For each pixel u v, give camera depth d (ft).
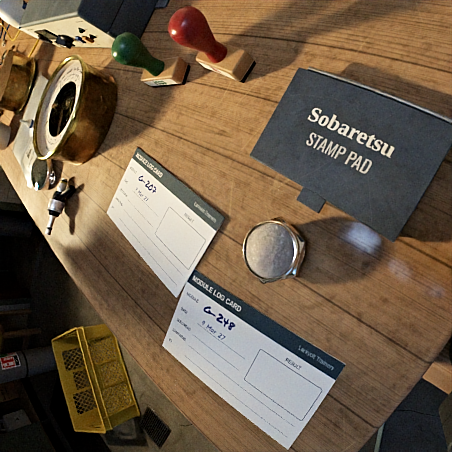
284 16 0.622
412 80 0.459
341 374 0.497
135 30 0.914
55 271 7.065
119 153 0.936
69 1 0.801
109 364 5.486
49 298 7.227
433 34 0.436
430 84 0.441
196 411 0.679
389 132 0.444
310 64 0.579
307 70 0.536
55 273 7.059
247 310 0.620
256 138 0.644
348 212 0.479
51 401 7.088
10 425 6.726
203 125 0.736
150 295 0.797
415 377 0.423
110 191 0.946
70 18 0.817
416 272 0.443
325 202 0.508
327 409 0.502
